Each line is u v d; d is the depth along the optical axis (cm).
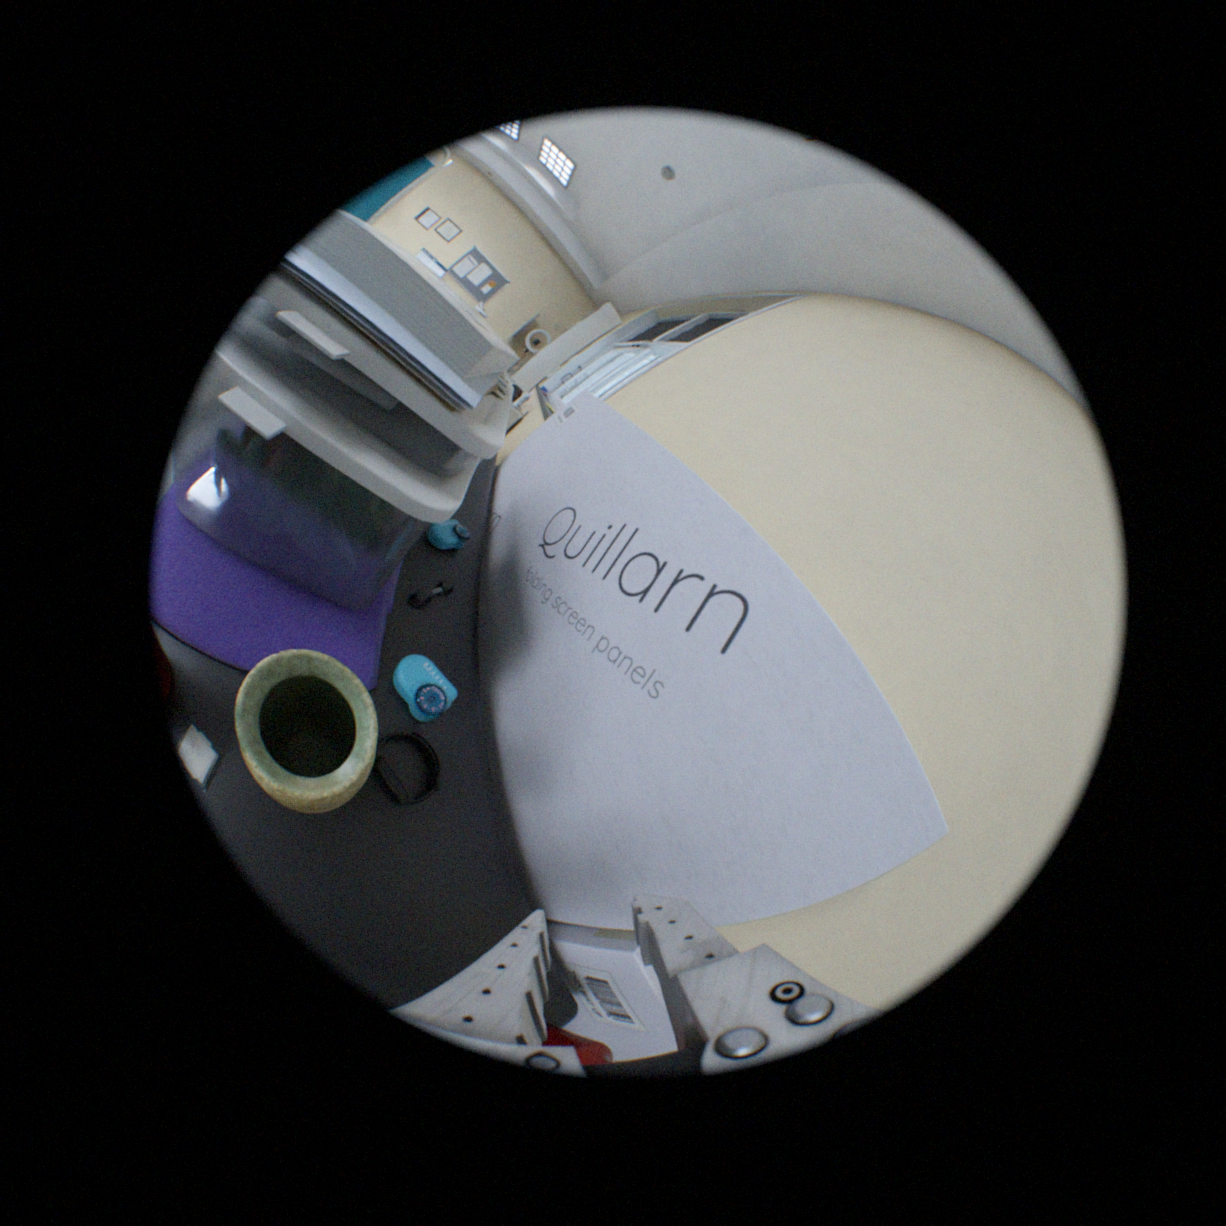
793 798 13.0
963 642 14.4
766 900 9.8
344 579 16.4
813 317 45.8
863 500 25.6
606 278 186.4
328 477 11.0
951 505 18.2
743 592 21.0
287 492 8.3
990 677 11.3
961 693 13.0
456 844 13.3
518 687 30.3
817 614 17.2
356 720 7.1
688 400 53.2
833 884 8.3
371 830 8.6
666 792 17.4
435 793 15.2
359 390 8.1
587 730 23.2
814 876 9.3
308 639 11.3
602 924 13.1
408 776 14.2
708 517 25.7
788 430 35.5
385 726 15.0
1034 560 9.2
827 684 15.0
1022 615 9.9
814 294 52.6
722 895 11.4
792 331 47.0
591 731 22.9
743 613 20.3
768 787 14.2
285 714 6.4
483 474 56.3
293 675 5.1
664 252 88.2
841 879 8.2
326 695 8.3
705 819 15.1
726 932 13.4
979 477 15.8
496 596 41.5
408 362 7.4
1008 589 11.7
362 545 16.4
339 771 5.0
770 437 36.9
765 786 14.3
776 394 40.1
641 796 18.1
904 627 19.0
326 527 12.4
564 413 66.1
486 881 12.5
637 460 36.0
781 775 14.1
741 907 10.2
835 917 9.4
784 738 15.1
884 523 23.3
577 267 170.5
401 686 17.3
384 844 8.6
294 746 6.7
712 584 22.7
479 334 9.2
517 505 52.3
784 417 36.9
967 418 17.1
